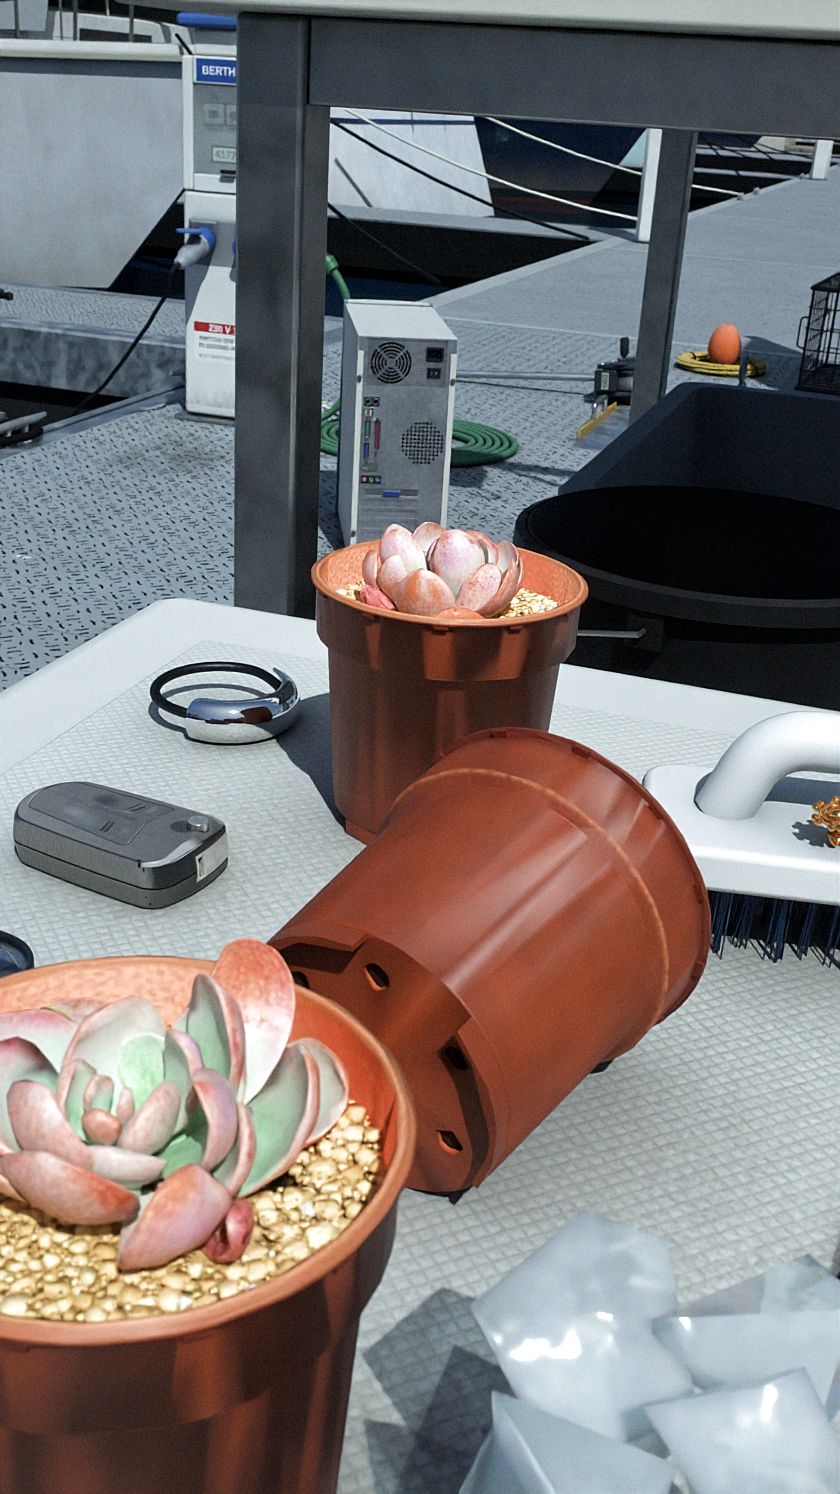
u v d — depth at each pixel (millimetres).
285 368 782
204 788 522
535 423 4057
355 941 306
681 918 349
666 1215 336
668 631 920
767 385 4808
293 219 750
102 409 3911
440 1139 326
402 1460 272
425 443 2929
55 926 434
